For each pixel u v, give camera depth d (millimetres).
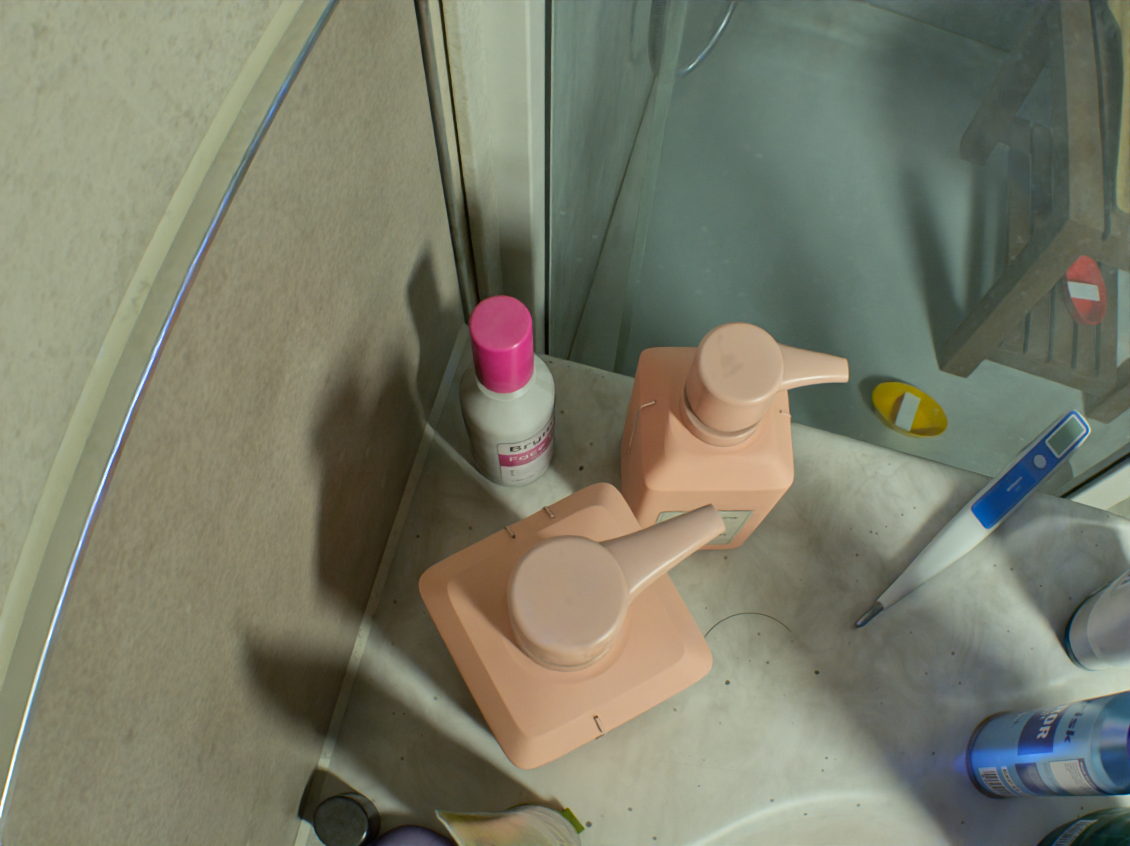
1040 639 482
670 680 303
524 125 460
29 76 144
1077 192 935
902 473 513
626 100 1093
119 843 234
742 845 458
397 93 318
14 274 159
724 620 485
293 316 286
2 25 132
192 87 204
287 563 339
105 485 192
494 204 528
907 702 471
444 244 444
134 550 217
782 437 394
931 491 510
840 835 469
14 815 175
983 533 490
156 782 255
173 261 209
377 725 463
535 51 418
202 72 206
